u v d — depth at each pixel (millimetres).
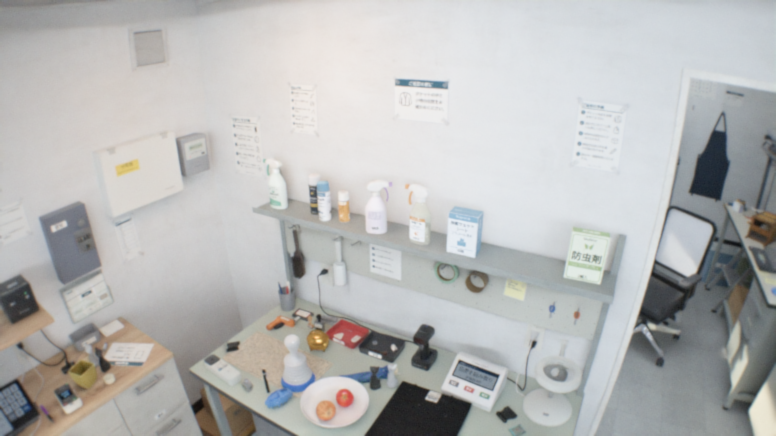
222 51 2008
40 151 1484
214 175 2367
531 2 1268
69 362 1569
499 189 1561
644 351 3017
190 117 2141
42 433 1250
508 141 1480
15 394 1244
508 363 1814
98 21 1568
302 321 2149
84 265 1699
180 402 1828
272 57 1865
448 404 1611
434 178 1680
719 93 4031
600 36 1203
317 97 1820
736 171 4200
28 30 1317
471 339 1868
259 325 2112
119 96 1760
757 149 3991
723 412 2356
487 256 1550
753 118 3911
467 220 1503
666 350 3000
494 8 1334
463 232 1527
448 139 1592
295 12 1719
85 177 1697
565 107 1340
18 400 1238
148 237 2059
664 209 1278
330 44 1694
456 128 1561
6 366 1452
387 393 1706
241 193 2298
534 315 1631
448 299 1812
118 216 1885
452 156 1609
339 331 2074
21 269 1484
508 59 1376
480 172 1575
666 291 2935
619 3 1136
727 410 2365
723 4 980
